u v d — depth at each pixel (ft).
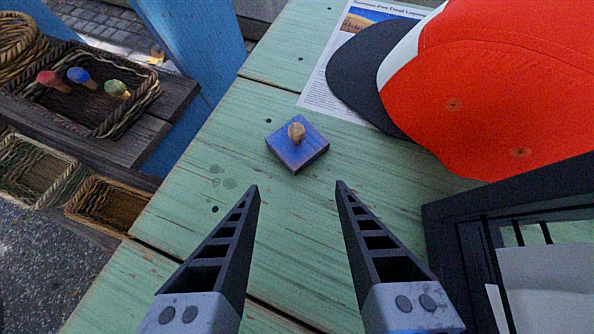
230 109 0.706
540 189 0.268
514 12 0.378
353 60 0.753
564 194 0.242
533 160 0.441
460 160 0.548
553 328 0.269
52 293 2.376
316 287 0.481
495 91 0.409
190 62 1.379
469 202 0.385
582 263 0.265
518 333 0.318
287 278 0.490
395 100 0.589
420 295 0.184
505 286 0.344
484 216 0.375
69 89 1.319
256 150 0.637
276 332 0.448
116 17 4.631
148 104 1.275
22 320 2.274
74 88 1.359
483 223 0.374
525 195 0.286
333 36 0.849
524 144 0.423
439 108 0.491
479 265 0.447
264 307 0.473
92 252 2.550
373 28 0.842
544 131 0.391
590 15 0.339
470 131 0.479
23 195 1.787
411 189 0.573
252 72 0.777
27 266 2.502
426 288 0.191
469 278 0.437
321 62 0.788
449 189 0.570
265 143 0.646
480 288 0.429
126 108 1.126
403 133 0.621
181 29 1.236
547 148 0.409
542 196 0.265
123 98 1.242
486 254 0.455
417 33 0.516
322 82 0.745
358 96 0.683
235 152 0.635
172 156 1.515
